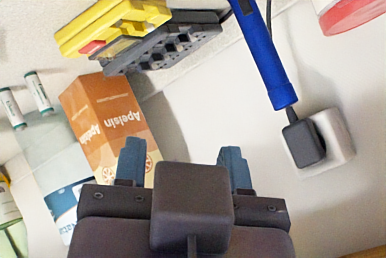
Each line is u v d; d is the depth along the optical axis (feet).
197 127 2.359
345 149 1.920
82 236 0.658
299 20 1.964
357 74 1.913
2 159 2.987
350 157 1.940
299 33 1.979
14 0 1.277
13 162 3.057
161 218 0.619
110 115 2.123
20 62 1.682
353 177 2.044
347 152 1.927
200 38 1.973
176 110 2.391
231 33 2.070
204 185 0.669
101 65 1.920
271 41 1.548
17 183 3.185
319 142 1.878
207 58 2.169
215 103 2.270
